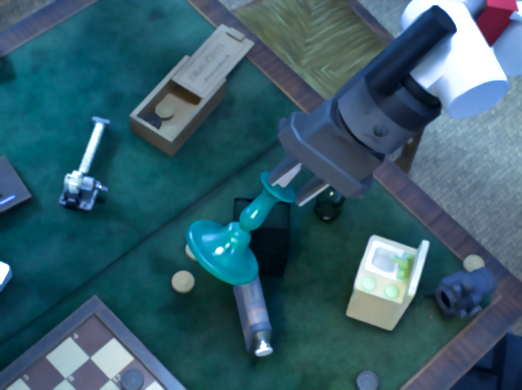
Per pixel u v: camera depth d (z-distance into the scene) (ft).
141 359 3.699
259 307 3.587
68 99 4.343
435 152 7.232
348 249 4.093
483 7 2.910
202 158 4.253
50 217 4.030
